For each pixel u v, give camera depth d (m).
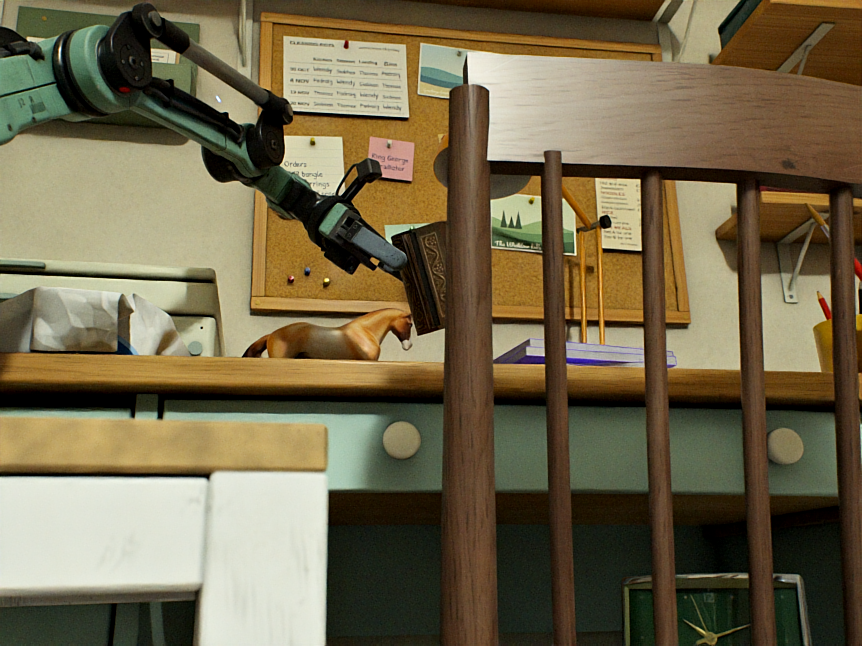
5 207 1.346
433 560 1.226
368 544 1.219
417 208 1.439
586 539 1.269
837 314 0.572
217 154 0.826
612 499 0.916
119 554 0.255
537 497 0.890
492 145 0.538
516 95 0.550
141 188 1.389
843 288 0.572
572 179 1.501
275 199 0.899
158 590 0.266
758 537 0.536
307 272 1.369
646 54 1.602
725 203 1.548
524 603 1.228
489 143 0.538
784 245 1.536
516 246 1.443
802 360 1.478
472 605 0.480
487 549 0.489
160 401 0.740
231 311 1.351
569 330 1.429
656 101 0.561
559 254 0.530
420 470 0.744
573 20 1.616
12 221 1.341
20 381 0.689
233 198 1.408
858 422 0.561
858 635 0.543
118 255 1.350
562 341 0.524
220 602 0.256
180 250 1.368
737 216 0.570
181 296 0.946
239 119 1.451
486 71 0.553
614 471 0.770
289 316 1.363
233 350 1.333
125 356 0.707
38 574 0.249
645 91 0.562
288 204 0.923
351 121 1.468
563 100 0.553
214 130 0.784
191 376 0.710
